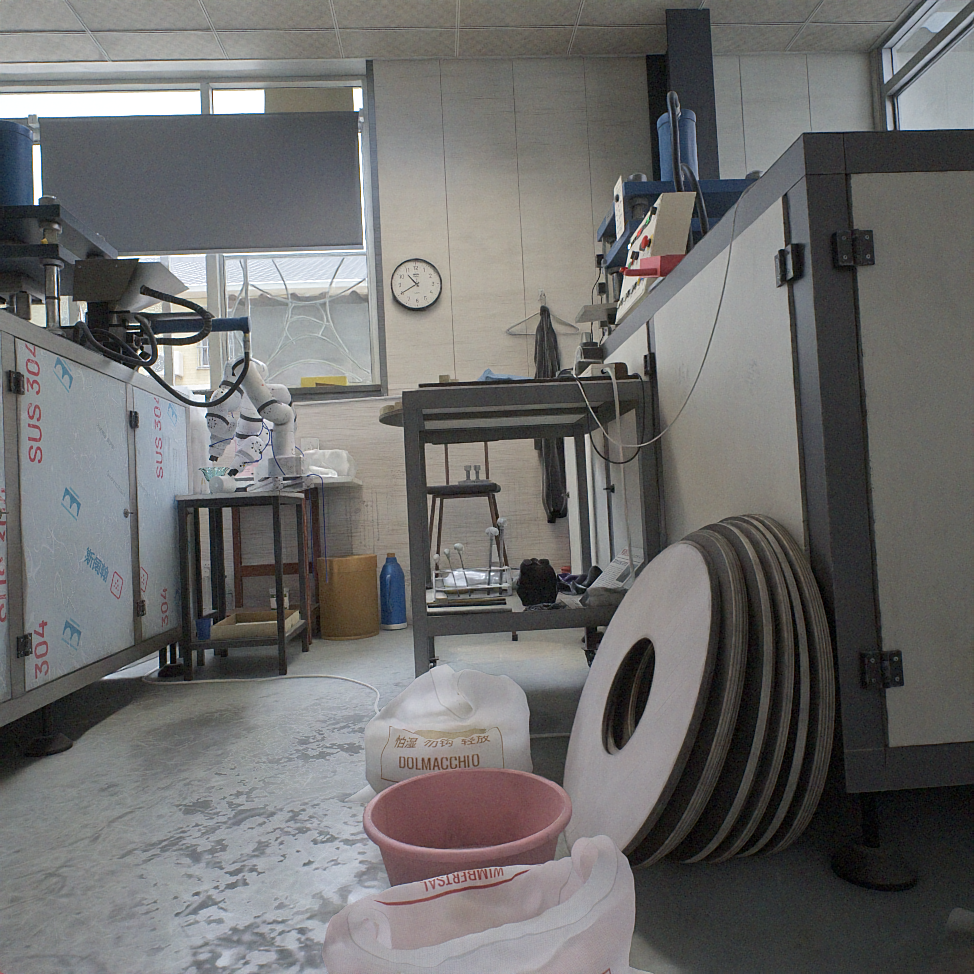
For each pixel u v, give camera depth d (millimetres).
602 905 722
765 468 1203
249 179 3861
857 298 1037
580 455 2558
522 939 697
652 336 1804
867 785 1015
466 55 3838
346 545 3733
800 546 1098
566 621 1717
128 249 3814
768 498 1197
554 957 735
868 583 1026
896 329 1035
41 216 2376
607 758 1185
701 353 1464
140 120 3842
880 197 1041
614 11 3552
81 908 1096
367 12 3473
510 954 692
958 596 1026
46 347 1855
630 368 1998
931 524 1027
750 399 1247
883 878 1037
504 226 3838
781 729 937
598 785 1176
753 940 933
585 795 1217
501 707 1340
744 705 990
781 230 1109
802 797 970
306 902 1080
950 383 1036
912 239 1041
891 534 1024
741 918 983
